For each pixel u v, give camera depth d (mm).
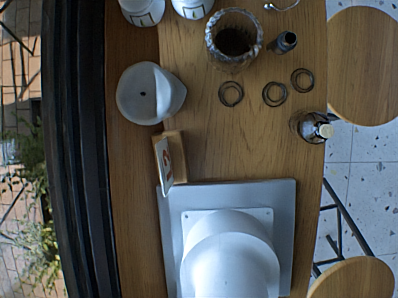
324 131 285
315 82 374
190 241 353
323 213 1494
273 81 378
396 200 1457
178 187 394
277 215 393
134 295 445
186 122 394
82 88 332
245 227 338
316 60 369
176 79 374
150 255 430
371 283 754
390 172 1434
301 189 400
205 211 392
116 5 372
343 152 1433
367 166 1437
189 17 339
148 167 407
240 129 391
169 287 422
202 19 369
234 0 363
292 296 430
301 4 357
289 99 380
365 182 1452
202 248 327
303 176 396
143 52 381
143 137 400
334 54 657
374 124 678
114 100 394
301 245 414
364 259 743
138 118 329
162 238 409
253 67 376
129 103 325
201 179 405
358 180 1452
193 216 395
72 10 308
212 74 381
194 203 397
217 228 336
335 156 1439
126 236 427
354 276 752
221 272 279
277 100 379
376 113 673
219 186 391
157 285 439
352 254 1525
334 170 1452
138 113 329
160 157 316
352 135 1416
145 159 405
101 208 422
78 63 319
